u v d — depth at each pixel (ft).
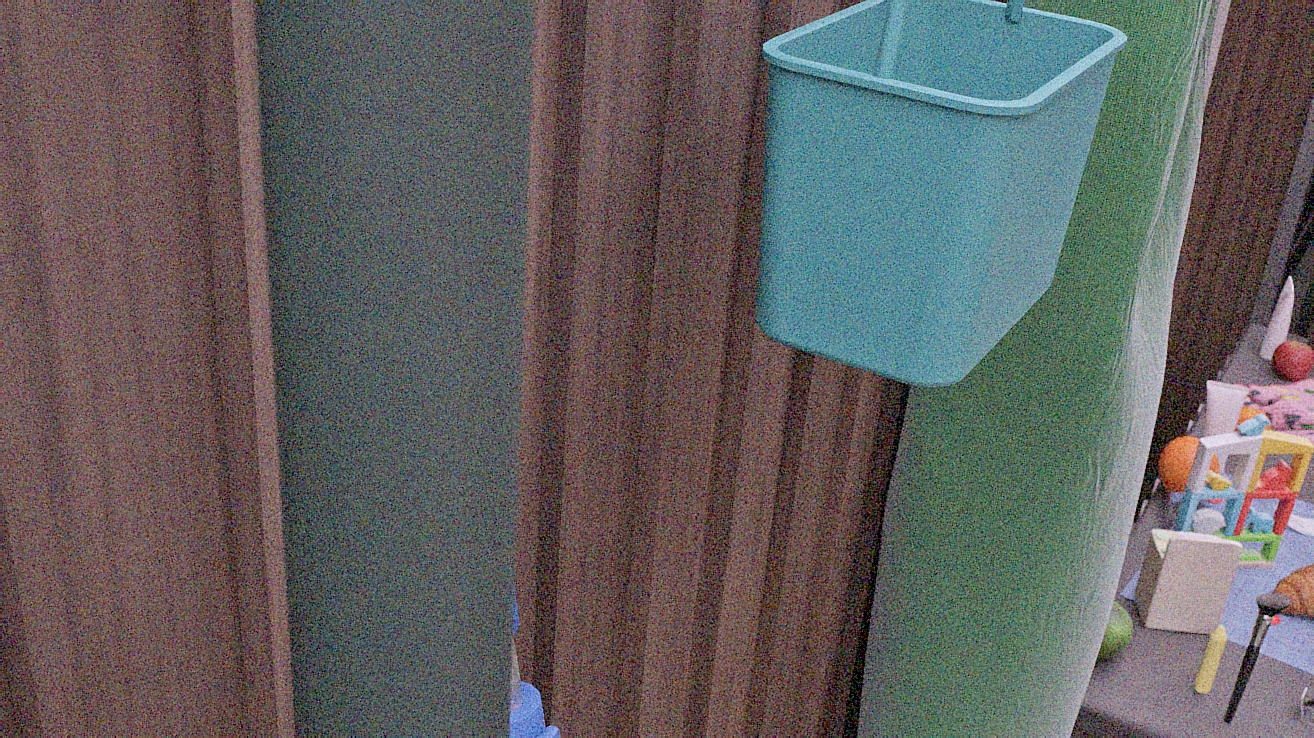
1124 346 3.236
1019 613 3.581
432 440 0.891
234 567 1.690
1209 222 7.714
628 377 2.391
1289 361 7.553
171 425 1.514
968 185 1.880
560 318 2.111
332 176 0.806
